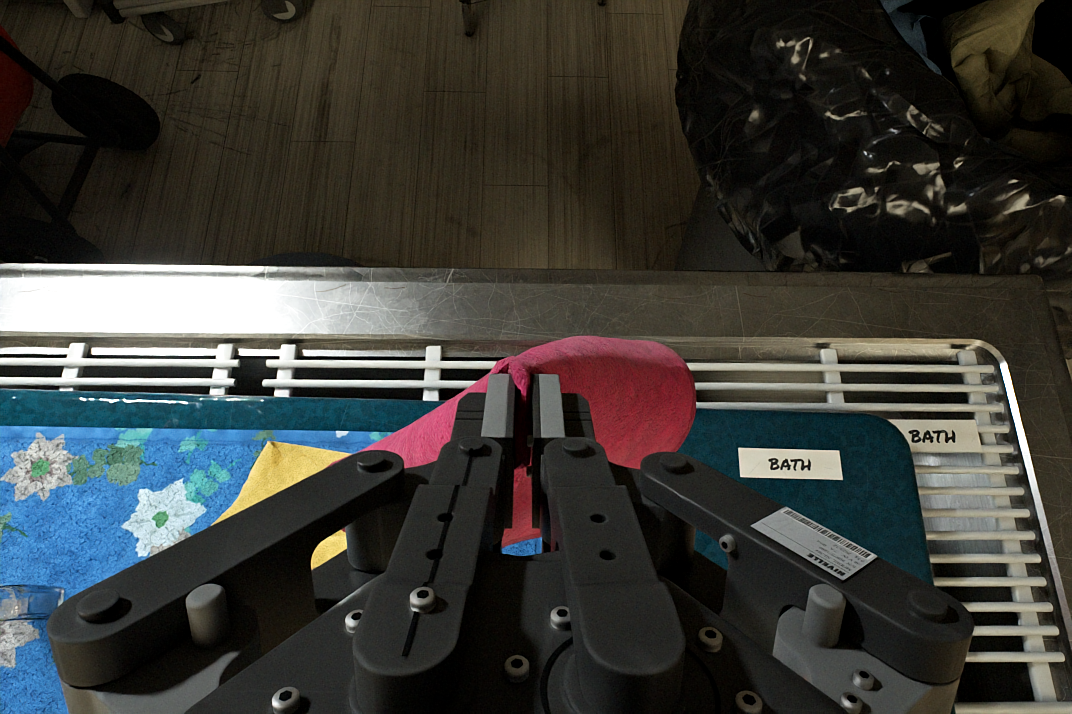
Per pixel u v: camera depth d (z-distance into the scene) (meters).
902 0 0.929
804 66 0.649
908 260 0.658
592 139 1.725
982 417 0.541
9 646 0.431
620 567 0.099
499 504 0.140
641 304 0.561
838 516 0.475
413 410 0.495
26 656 0.429
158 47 1.798
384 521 0.130
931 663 0.095
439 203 1.649
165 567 0.105
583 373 0.212
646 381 0.254
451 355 0.557
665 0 1.896
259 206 1.635
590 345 0.234
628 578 0.096
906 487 0.483
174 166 1.669
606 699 0.080
